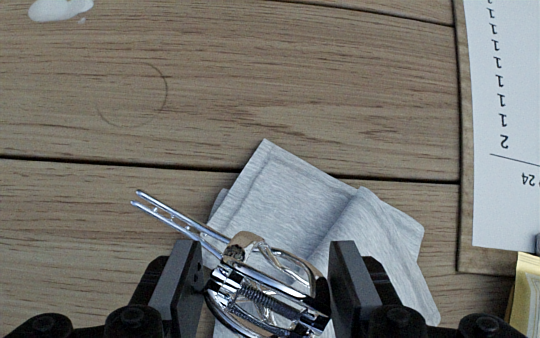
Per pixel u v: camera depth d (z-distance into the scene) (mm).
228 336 220
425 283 232
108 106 261
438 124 288
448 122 289
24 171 241
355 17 305
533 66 314
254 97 275
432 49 306
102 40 274
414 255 238
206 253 219
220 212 234
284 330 104
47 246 231
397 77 294
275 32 292
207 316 233
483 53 308
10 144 245
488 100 295
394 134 280
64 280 227
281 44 289
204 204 251
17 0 276
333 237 217
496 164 280
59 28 273
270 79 280
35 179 241
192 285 105
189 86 272
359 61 294
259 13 295
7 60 261
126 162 255
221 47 283
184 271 100
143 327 75
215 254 145
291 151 268
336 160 270
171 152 258
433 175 276
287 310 106
